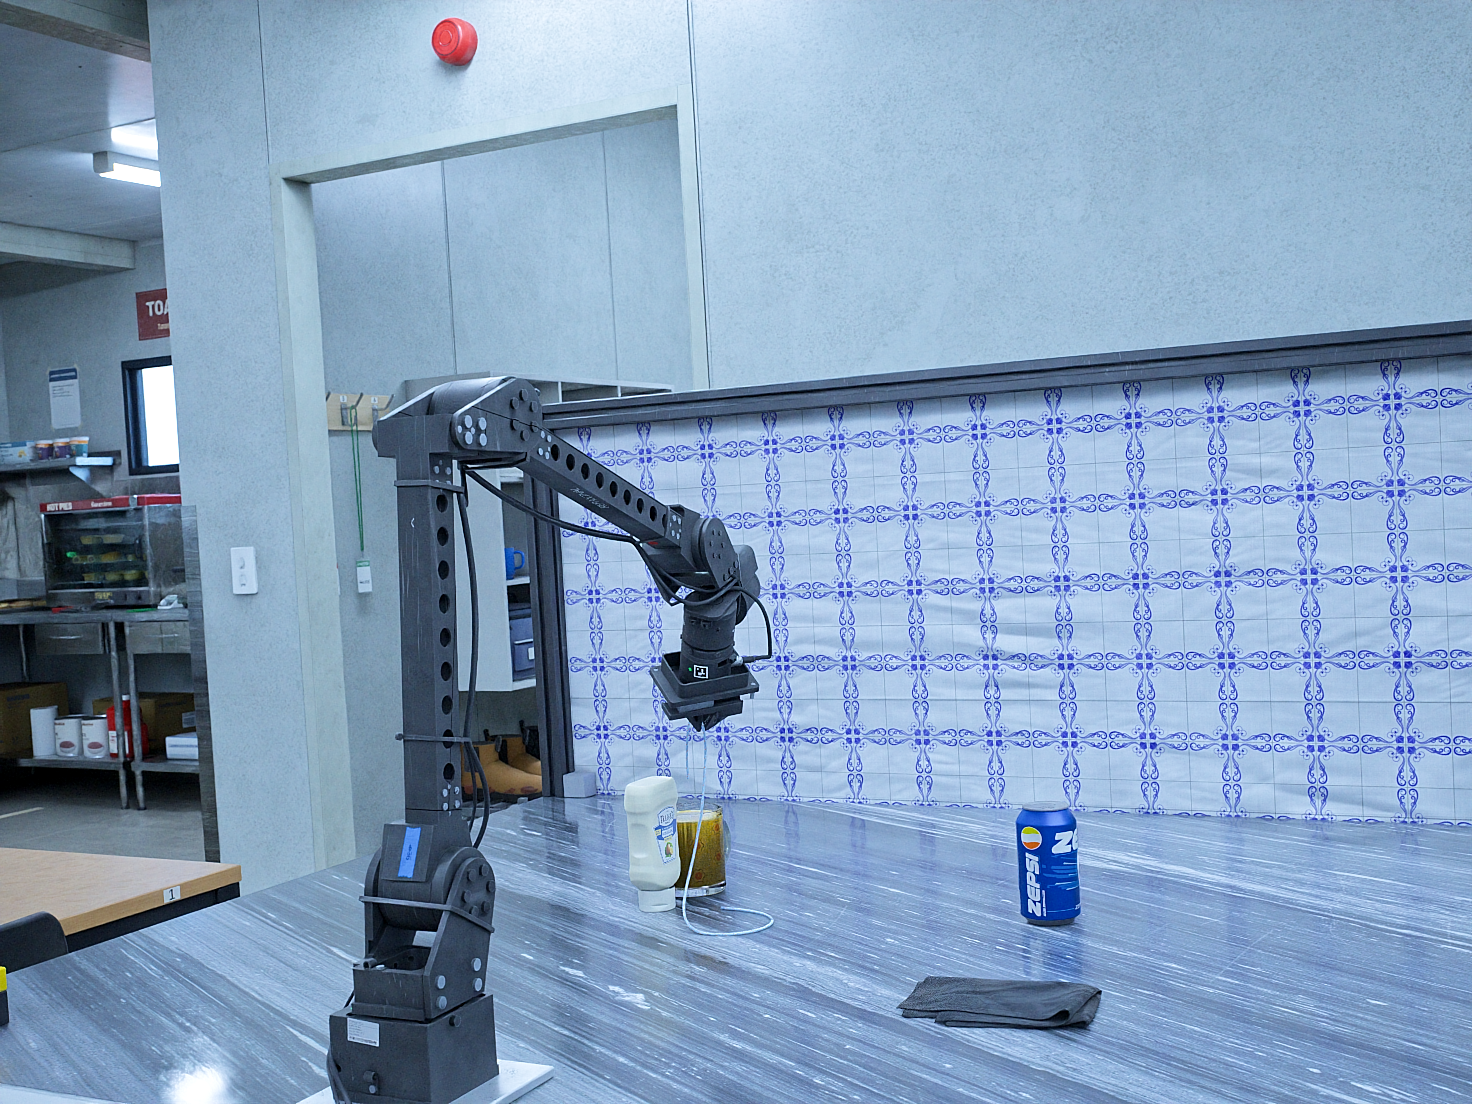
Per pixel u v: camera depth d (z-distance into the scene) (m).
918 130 3.195
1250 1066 1.265
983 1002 1.431
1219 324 2.955
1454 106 2.756
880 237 3.245
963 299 3.174
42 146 6.104
